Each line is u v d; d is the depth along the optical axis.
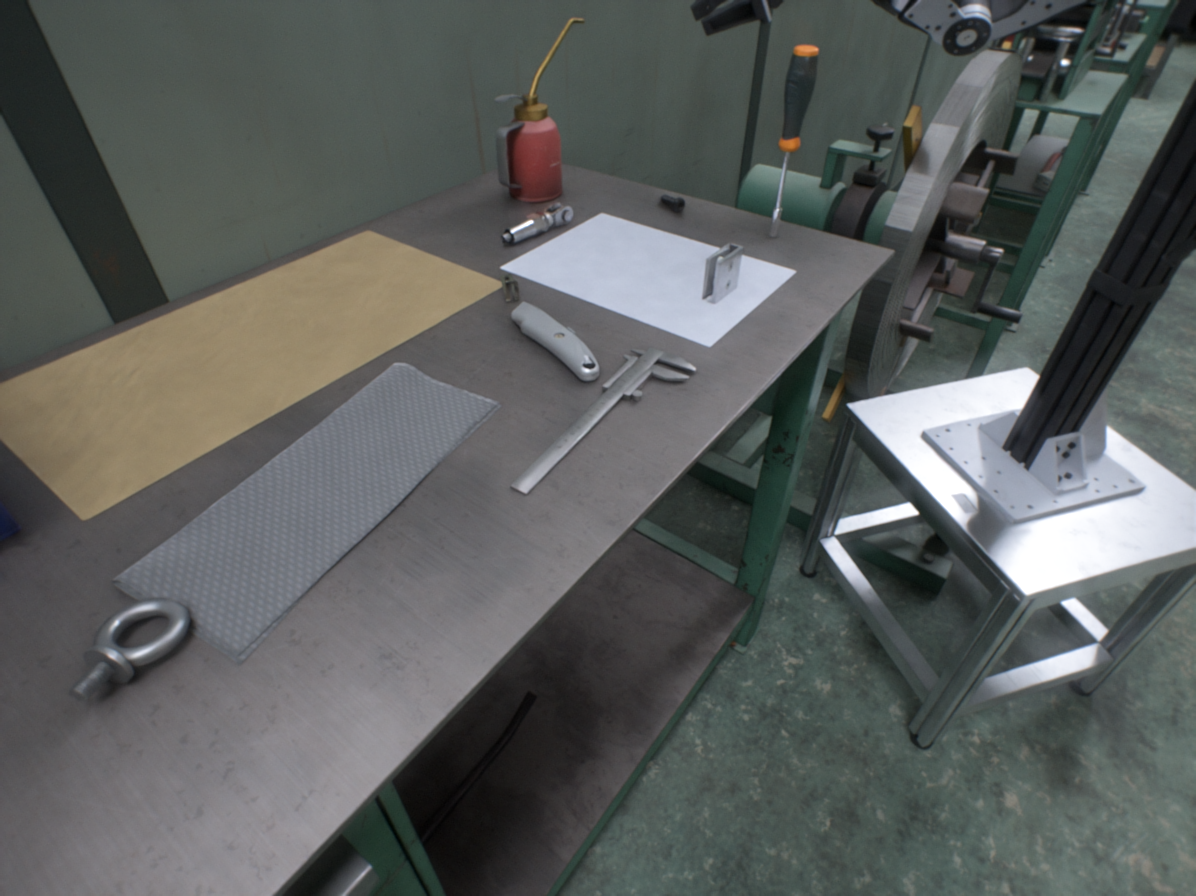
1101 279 0.910
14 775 0.377
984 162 1.398
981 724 1.270
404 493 0.538
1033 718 1.278
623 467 0.563
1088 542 0.989
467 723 1.098
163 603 0.447
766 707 1.298
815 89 1.988
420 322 0.738
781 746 1.241
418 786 1.025
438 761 1.053
